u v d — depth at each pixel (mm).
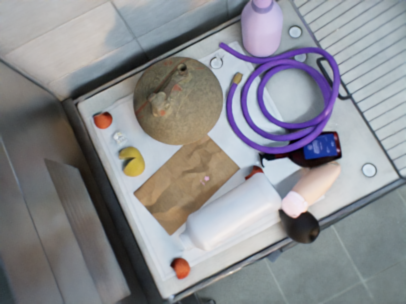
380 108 1028
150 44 1195
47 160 887
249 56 1077
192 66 971
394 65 1047
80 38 1013
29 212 717
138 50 1194
